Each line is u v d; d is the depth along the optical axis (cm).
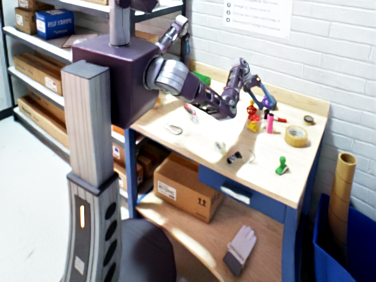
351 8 131.6
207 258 128.2
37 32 223.0
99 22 241.1
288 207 96.7
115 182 96.8
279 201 98.4
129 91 89.6
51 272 147.6
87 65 90.6
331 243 134.4
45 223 165.8
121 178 173.3
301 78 149.7
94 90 84.5
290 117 143.0
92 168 88.6
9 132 240.7
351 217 138.4
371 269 138.4
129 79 88.8
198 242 134.4
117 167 178.2
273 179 101.9
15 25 247.7
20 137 235.3
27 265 151.7
